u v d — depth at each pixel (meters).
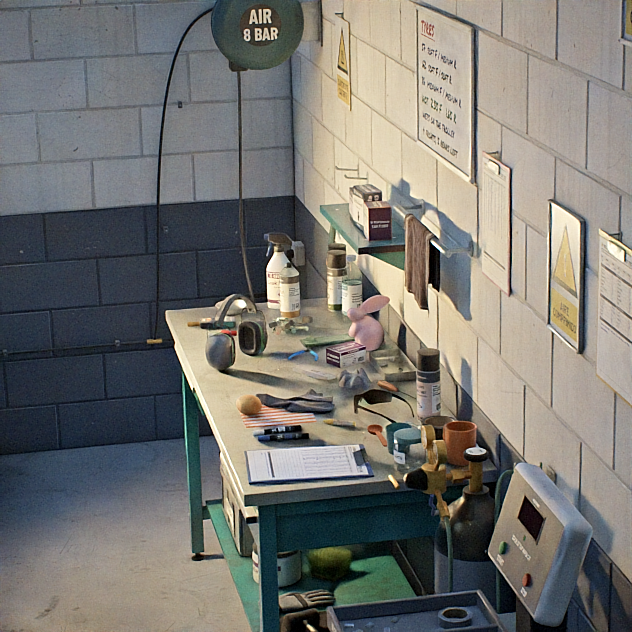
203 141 6.984
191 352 5.506
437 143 4.829
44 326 7.066
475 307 4.616
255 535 4.550
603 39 3.529
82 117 6.862
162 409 7.263
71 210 6.960
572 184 3.783
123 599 5.880
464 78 4.514
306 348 5.515
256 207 7.102
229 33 6.214
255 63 6.267
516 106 4.129
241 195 6.486
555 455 4.053
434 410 4.837
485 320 4.533
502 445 4.473
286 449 4.669
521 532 3.538
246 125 7.000
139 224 7.027
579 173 3.733
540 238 4.032
